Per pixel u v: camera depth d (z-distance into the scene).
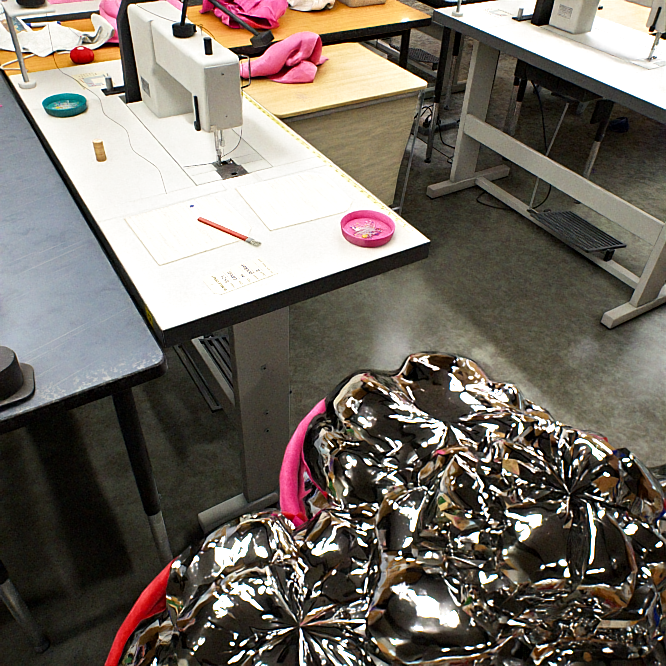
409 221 2.688
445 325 2.191
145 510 1.258
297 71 1.880
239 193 1.310
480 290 2.348
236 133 1.527
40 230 1.218
